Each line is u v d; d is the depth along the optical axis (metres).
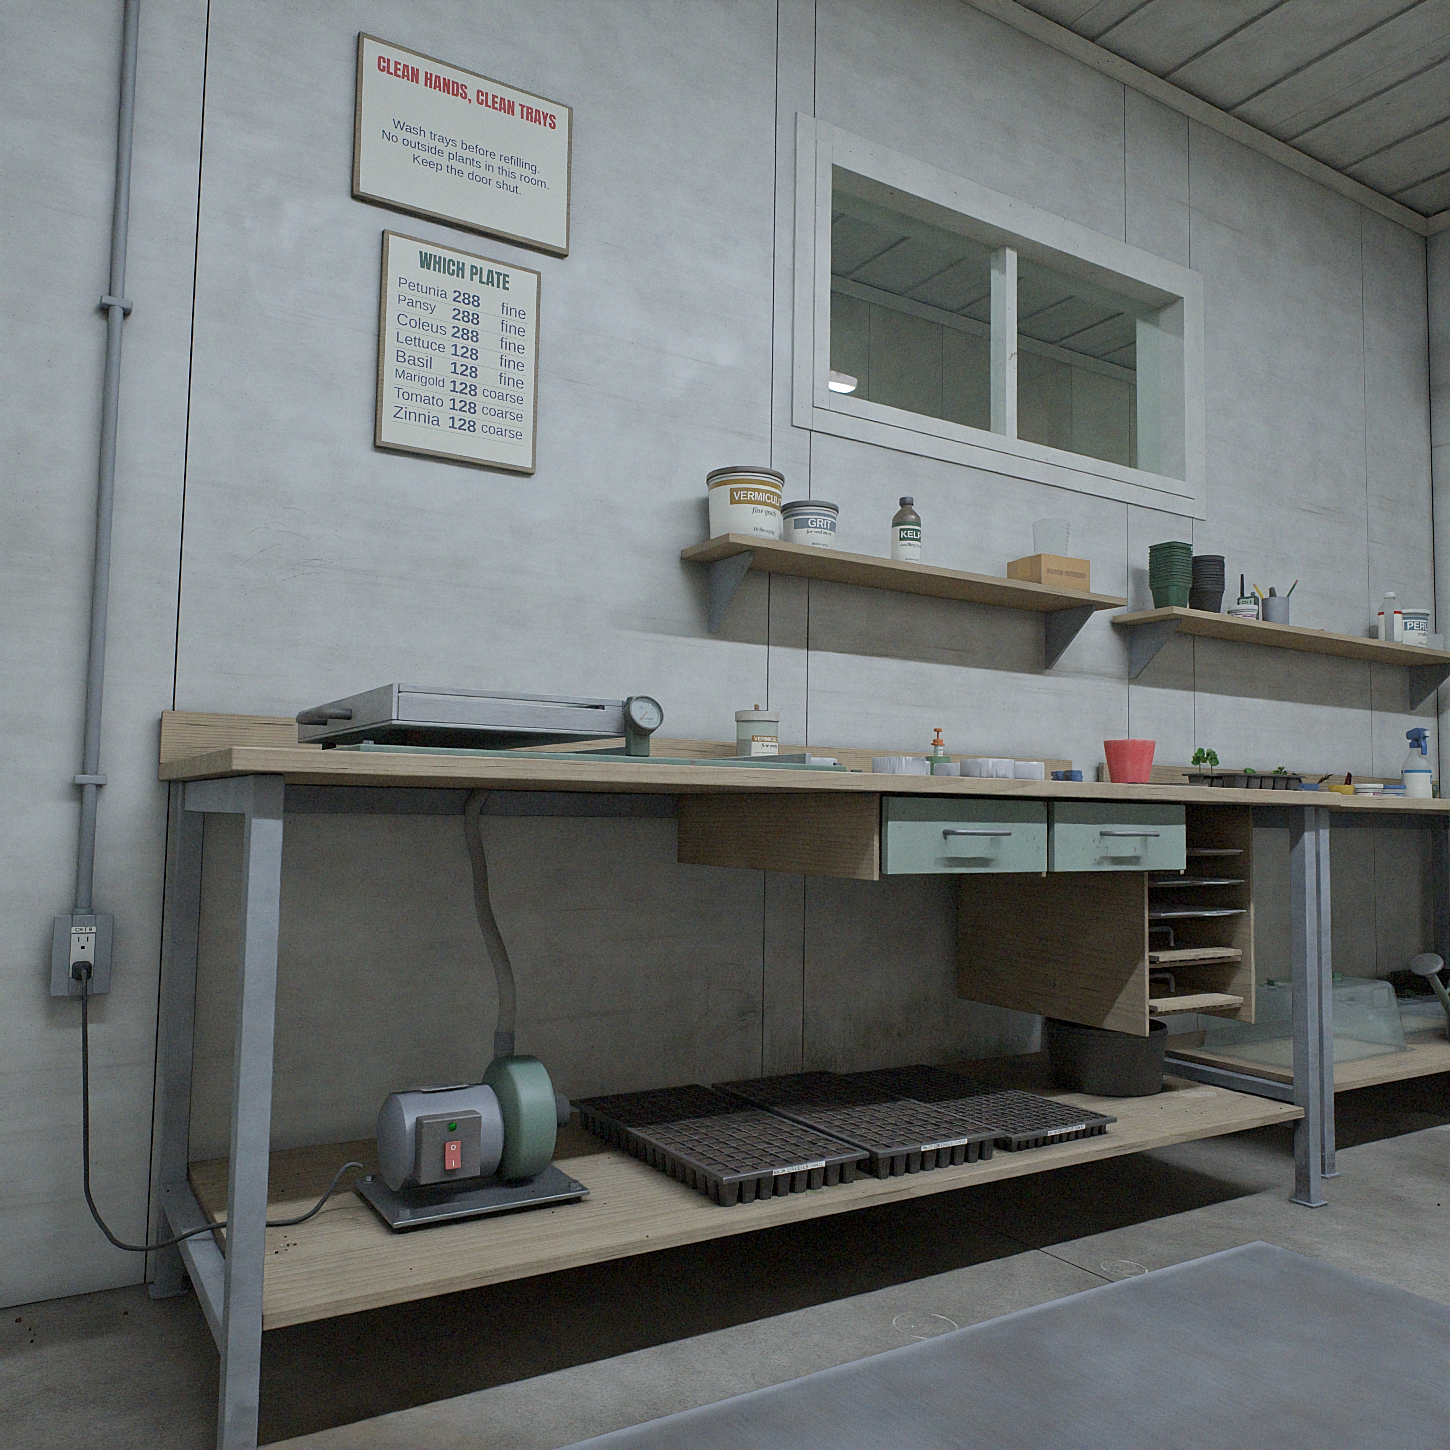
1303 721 3.708
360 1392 1.581
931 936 2.853
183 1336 1.738
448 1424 1.502
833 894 2.703
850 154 2.825
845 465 2.784
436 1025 2.201
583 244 2.446
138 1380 1.603
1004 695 3.023
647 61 2.550
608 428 2.455
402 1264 1.515
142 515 1.980
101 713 1.914
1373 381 4.022
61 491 1.918
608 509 2.446
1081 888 2.492
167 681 1.988
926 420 2.911
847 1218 2.296
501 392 2.315
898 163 2.911
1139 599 3.321
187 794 1.902
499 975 1.885
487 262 2.313
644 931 2.441
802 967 2.647
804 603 2.701
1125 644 3.280
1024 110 3.171
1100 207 3.316
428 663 2.227
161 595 1.989
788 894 2.637
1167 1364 1.692
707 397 2.589
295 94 2.149
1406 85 3.480
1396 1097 3.396
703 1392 1.597
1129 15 3.205
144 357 1.994
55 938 1.838
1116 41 3.323
